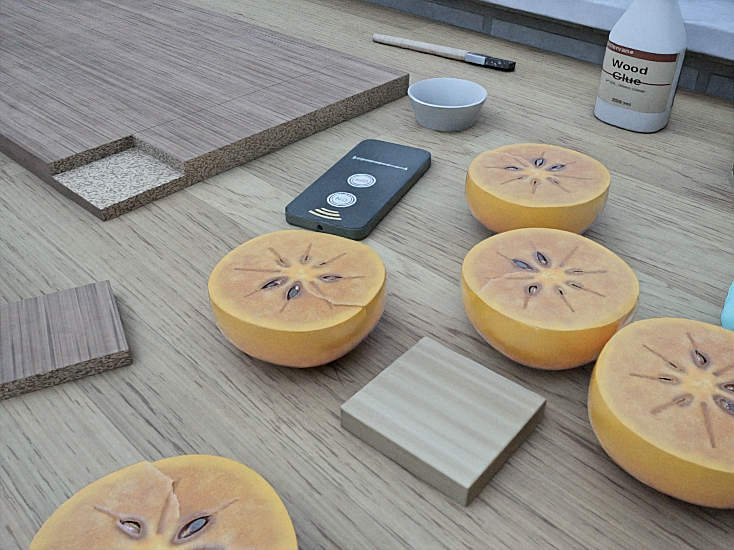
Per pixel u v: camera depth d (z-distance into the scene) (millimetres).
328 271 322
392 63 653
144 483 227
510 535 252
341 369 321
